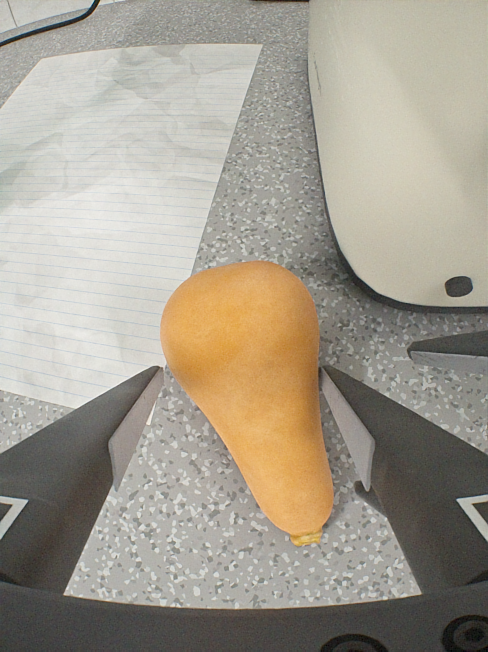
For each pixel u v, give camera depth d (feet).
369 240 0.625
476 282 0.611
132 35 1.250
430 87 0.373
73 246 0.861
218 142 0.957
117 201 0.903
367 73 0.449
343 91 0.551
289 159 0.917
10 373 0.748
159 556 0.600
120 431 0.386
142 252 0.838
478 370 0.462
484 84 0.334
